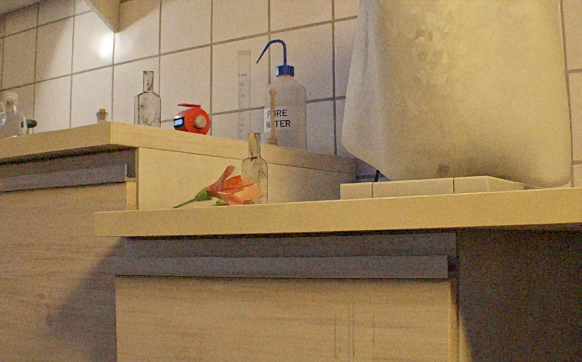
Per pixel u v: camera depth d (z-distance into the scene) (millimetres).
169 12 1889
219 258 957
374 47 1061
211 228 929
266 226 888
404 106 1043
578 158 1356
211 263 963
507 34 980
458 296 819
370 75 1164
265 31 1733
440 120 1016
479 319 854
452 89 995
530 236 986
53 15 2128
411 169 1076
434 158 1047
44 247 1216
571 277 1114
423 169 1064
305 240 917
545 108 981
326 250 902
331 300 877
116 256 1128
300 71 1678
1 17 2265
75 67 2062
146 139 1154
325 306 880
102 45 2010
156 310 1013
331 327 875
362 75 1184
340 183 1543
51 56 2119
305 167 1457
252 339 931
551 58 982
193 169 1228
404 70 1023
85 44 2046
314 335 886
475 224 758
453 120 1008
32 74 2161
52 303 1200
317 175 1485
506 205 742
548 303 1032
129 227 1001
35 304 1223
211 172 1260
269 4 1732
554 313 1050
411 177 1082
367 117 1175
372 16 1043
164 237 1039
